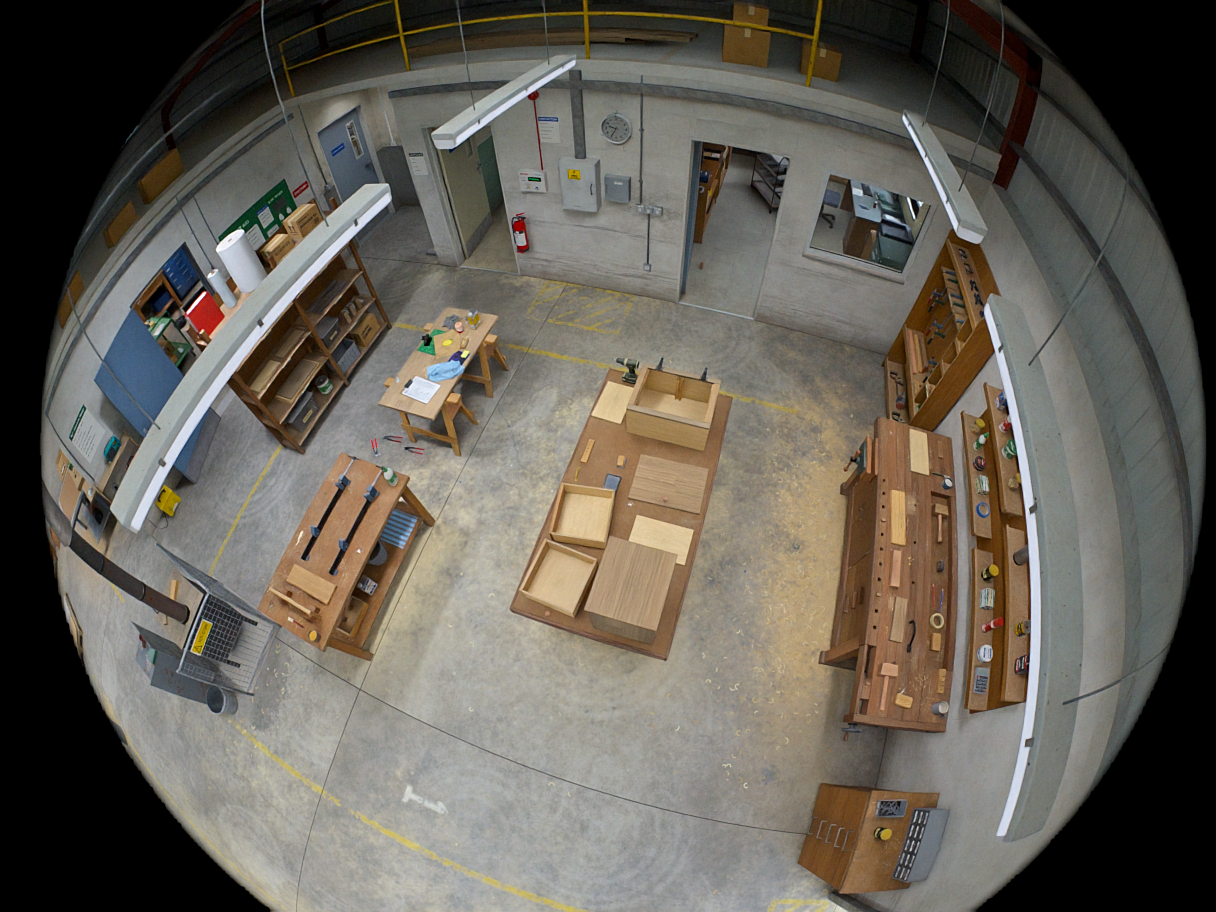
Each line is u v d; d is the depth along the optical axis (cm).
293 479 429.6
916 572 286.2
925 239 379.1
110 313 276.3
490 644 350.7
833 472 429.2
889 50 511.9
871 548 302.2
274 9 398.8
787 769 295.1
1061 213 219.3
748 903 236.9
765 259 602.1
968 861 133.9
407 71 373.0
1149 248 118.3
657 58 339.9
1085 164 172.4
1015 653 182.5
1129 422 154.0
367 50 530.6
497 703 326.1
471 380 466.9
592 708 325.3
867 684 248.4
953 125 300.8
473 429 459.3
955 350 331.7
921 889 153.5
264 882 198.0
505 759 303.2
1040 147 232.7
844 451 441.3
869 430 454.1
